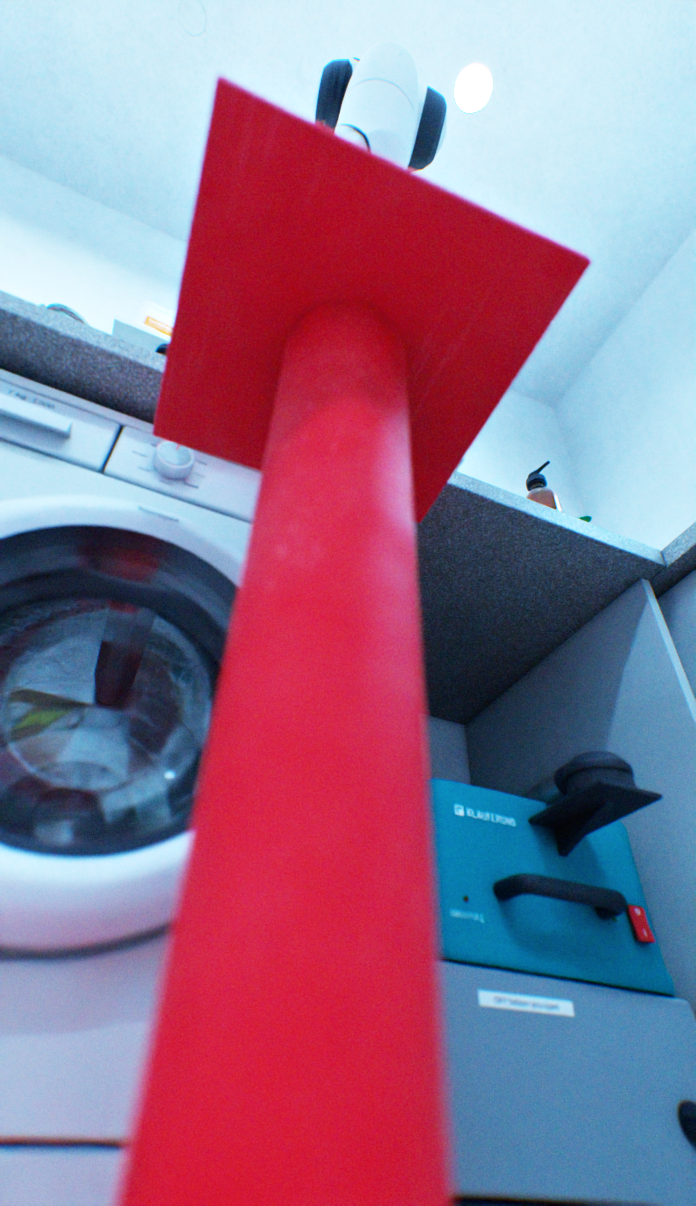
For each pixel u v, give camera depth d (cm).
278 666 32.4
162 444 82.1
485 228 54.3
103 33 196.3
